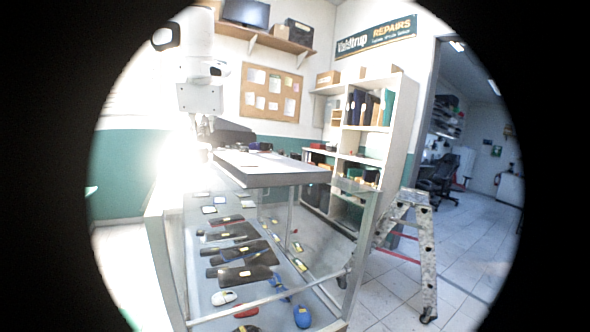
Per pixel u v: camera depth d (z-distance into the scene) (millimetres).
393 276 1588
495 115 4913
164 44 388
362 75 1843
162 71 1647
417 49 1560
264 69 2151
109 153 1599
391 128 1563
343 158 2210
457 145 5741
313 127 2755
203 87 492
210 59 451
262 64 2131
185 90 491
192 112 533
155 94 1677
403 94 1512
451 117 4157
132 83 1525
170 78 1708
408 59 1651
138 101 1613
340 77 2224
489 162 5270
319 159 2754
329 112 2592
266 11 1817
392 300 1324
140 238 1665
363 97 1967
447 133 4401
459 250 2084
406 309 1245
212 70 455
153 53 1533
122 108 1548
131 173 1769
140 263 1356
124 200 1795
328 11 2306
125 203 1807
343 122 2052
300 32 2110
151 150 1816
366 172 1887
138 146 1738
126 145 1673
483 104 5179
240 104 2136
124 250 1454
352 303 658
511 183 4425
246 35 1828
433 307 1113
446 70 3776
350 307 661
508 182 4502
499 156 4911
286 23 2013
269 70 2184
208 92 502
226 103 2070
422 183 3589
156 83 1649
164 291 300
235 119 2175
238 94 2106
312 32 2185
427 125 1660
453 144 5536
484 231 2687
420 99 1615
